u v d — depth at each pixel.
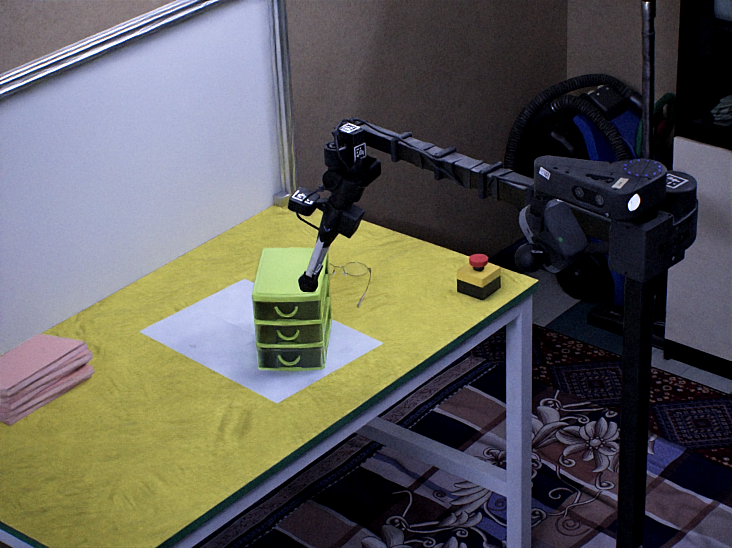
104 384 3.595
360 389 3.541
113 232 3.863
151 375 3.617
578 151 5.093
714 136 4.566
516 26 5.065
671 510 4.387
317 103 4.473
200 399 3.532
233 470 3.317
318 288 3.546
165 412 3.497
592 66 5.274
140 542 3.139
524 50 5.133
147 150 3.871
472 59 4.943
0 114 3.518
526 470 4.119
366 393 3.527
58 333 3.777
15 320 3.711
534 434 4.696
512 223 5.354
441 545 4.303
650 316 2.980
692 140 4.627
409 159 3.283
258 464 3.331
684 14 4.474
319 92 4.467
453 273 3.935
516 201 3.118
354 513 4.428
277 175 4.241
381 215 4.823
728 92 4.805
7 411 3.464
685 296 4.839
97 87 3.702
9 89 3.478
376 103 4.662
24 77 3.499
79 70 3.649
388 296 3.858
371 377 3.578
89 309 3.860
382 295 3.863
